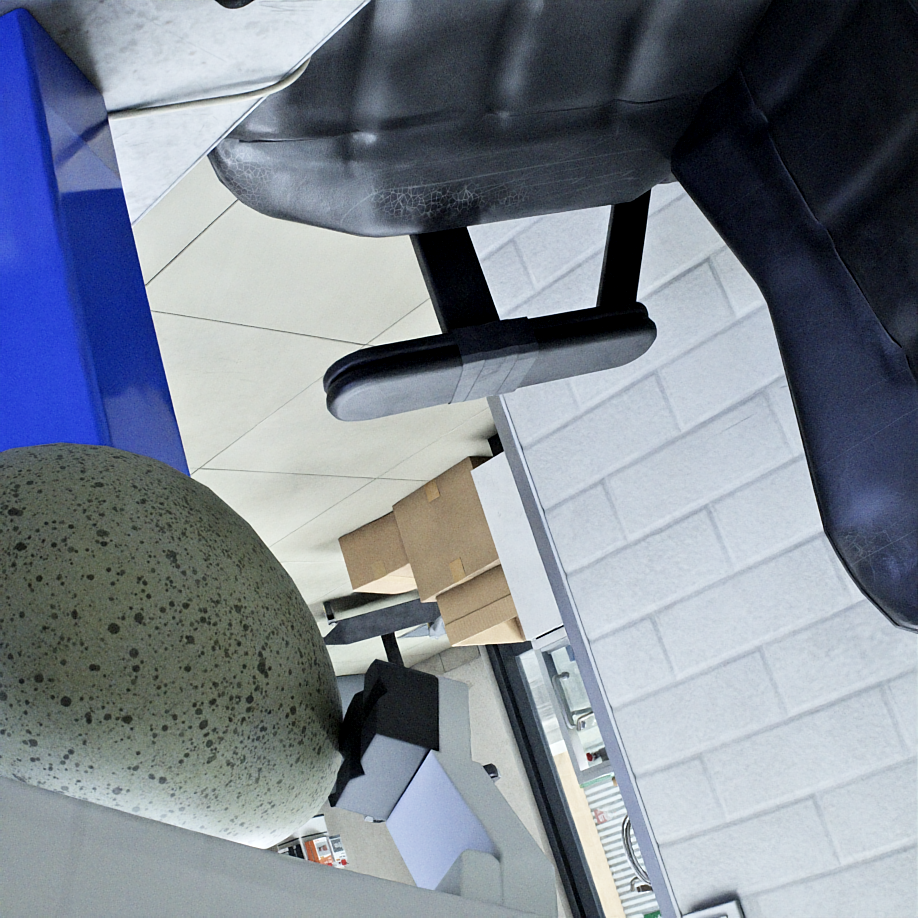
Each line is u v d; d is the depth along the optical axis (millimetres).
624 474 1608
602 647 1618
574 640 1643
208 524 174
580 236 1669
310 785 184
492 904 148
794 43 1013
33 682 155
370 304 2437
